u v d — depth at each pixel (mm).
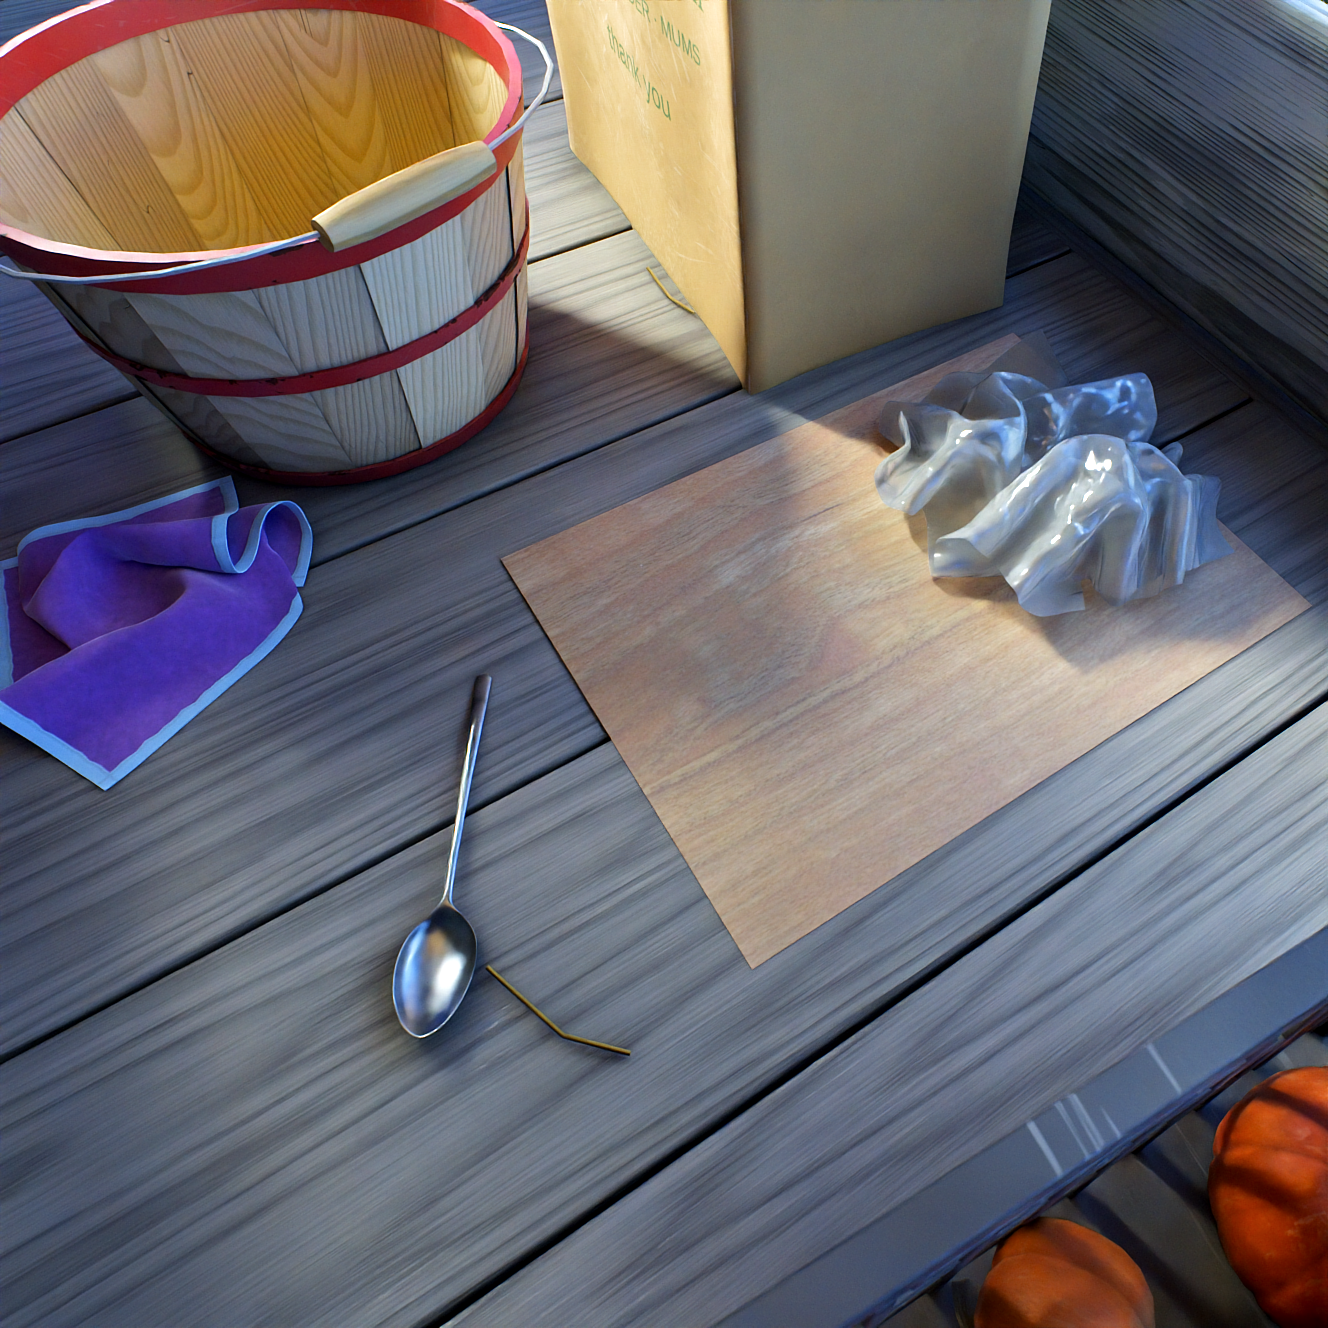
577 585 632
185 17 649
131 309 524
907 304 763
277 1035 480
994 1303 360
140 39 643
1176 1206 448
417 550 642
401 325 577
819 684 602
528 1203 448
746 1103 481
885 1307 284
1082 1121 255
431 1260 434
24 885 513
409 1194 447
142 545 601
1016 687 608
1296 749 596
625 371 741
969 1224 241
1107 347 785
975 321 793
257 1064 473
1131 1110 257
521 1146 460
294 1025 483
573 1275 434
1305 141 660
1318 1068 432
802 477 691
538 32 998
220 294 515
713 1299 432
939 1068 488
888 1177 461
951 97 657
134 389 705
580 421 711
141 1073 468
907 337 779
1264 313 744
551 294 784
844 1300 231
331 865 527
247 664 589
